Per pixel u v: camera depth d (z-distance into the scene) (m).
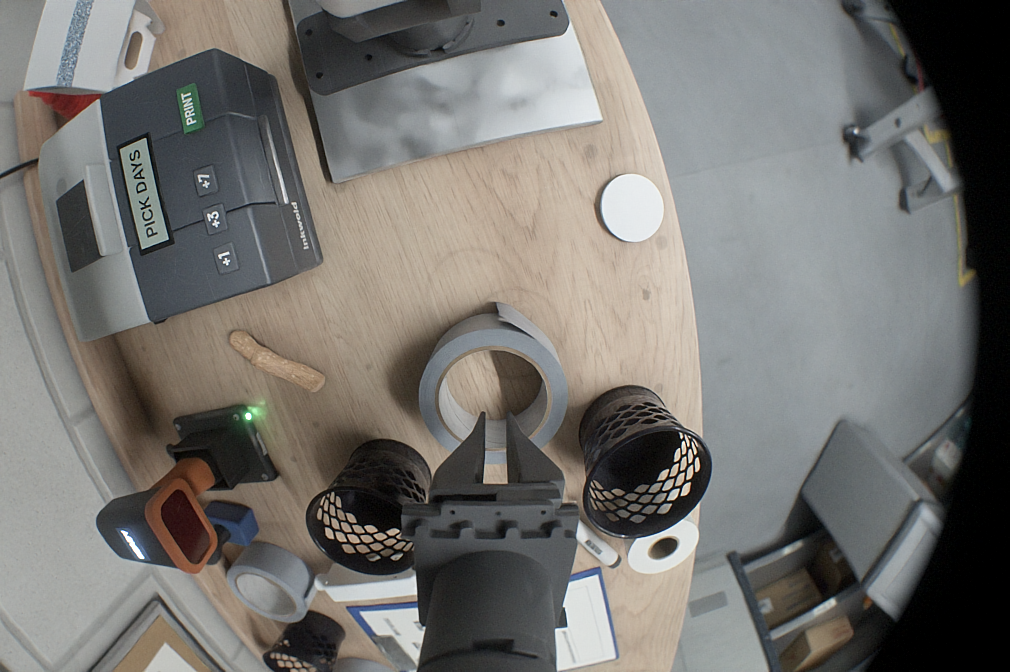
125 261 0.251
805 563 0.981
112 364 0.436
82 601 0.303
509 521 0.169
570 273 0.307
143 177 0.241
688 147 0.951
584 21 0.249
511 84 0.268
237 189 0.252
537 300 0.319
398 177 0.321
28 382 0.338
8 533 0.259
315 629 0.464
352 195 0.334
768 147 0.861
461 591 0.151
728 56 0.821
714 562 1.199
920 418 0.758
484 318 0.318
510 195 0.303
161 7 0.325
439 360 0.304
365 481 0.399
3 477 0.278
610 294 0.302
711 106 0.891
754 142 0.874
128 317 0.262
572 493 0.354
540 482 0.181
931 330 0.682
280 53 0.314
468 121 0.284
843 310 0.881
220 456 0.388
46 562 0.286
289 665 0.520
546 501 0.166
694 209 0.993
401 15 0.167
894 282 0.757
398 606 0.446
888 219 0.718
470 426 0.339
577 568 0.375
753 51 0.782
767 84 0.800
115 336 0.448
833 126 0.738
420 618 0.189
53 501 0.324
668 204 0.272
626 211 0.278
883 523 0.525
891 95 0.551
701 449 0.233
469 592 0.148
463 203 0.314
